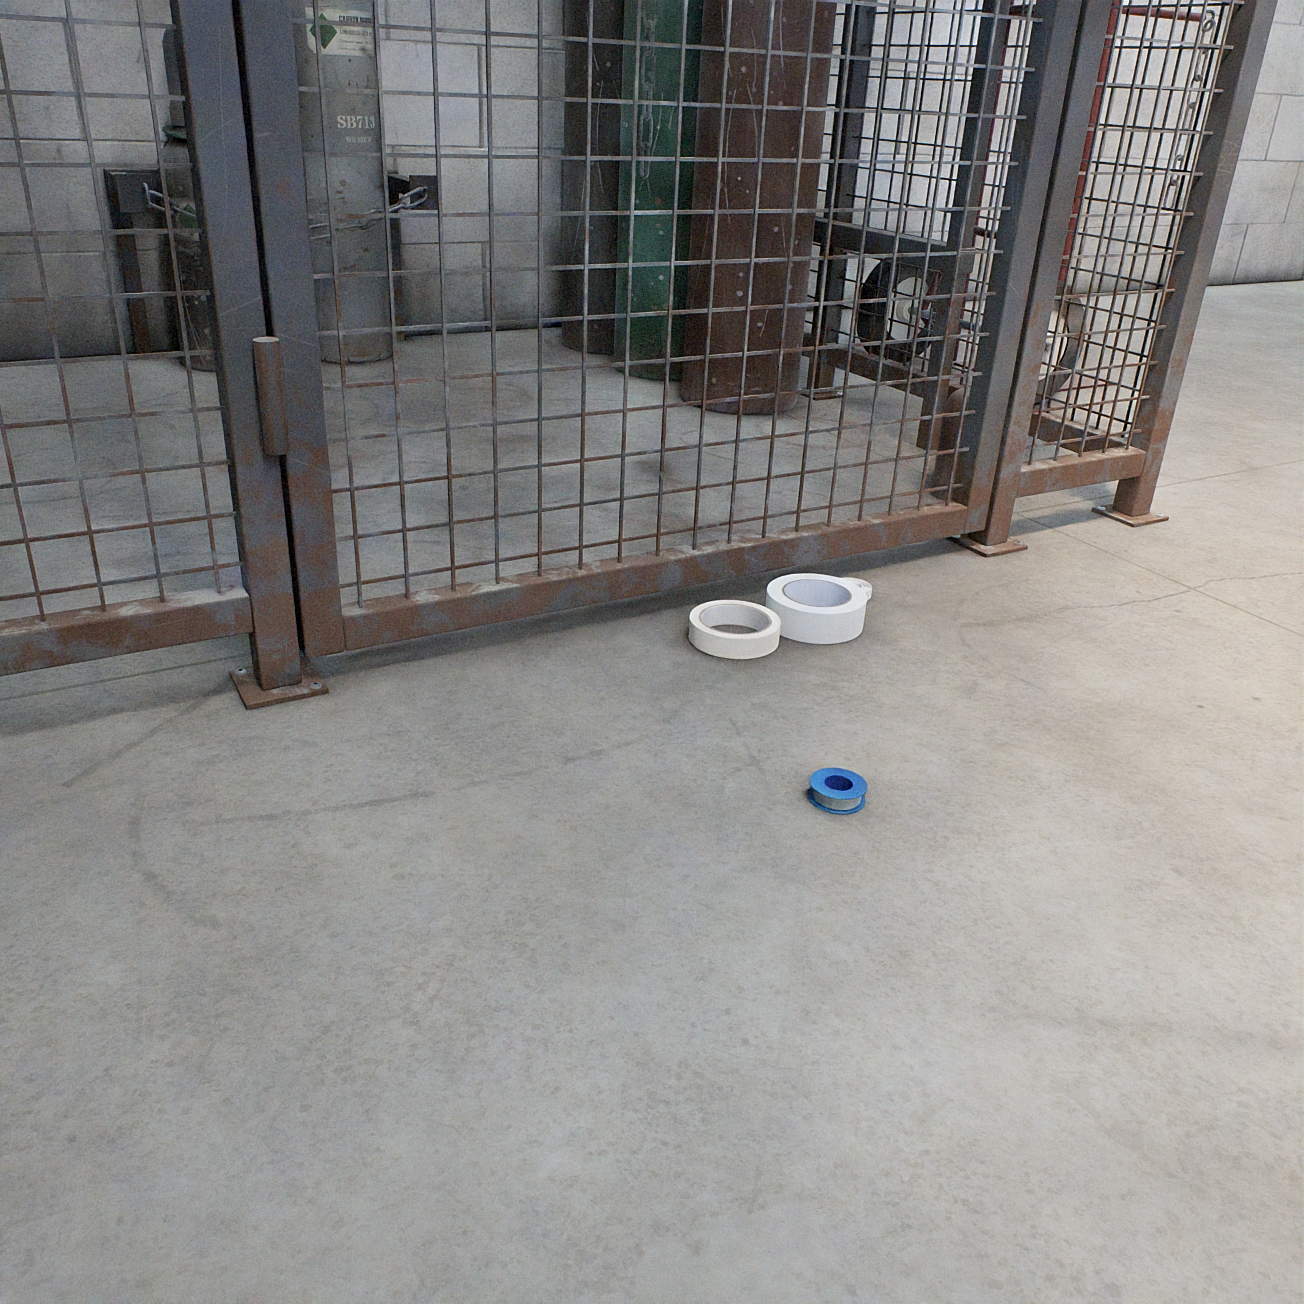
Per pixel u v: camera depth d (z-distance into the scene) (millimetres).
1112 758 1108
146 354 976
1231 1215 658
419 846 932
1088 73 1339
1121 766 1095
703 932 855
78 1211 626
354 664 1208
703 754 1080
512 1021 766
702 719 1139
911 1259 624
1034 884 925
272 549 1081
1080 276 3687
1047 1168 681
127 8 2148
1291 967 850
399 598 1195
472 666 1217
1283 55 3740
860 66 2071
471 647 1256
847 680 1228
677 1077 729
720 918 870
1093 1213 655
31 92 863
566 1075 727
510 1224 631
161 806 965
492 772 1035
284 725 1091
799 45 1909
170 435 1899
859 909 887
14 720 1077
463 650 1249
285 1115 689
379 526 1571
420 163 2526
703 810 997
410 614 1186
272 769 1023
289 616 1117
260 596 1094
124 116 2216
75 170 2211
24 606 1296
